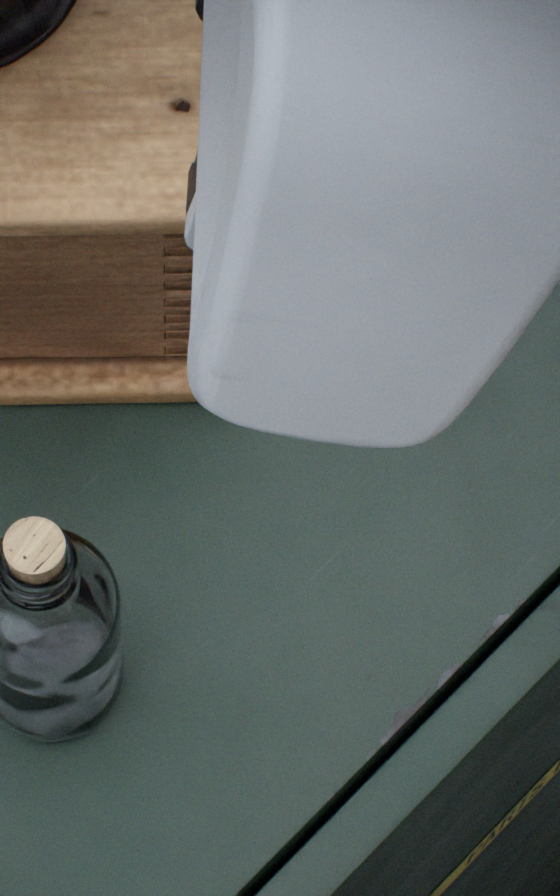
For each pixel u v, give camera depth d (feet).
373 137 0.987
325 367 1.087
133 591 2.276
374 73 0.979
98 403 2.341
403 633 2.263
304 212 1.008
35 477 2.320
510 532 2.303
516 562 2.291
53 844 2.182
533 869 3.774
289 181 0.996
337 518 2.307
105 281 2.189
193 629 2.262
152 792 2.202
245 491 2.317
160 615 2.267
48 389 2.319
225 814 2.194
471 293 1.046
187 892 2.166
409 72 0.982
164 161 2.041
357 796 2.212
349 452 2.333
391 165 0.994
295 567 2.287
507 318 1.060
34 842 2.183
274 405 1.114
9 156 2.041
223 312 1.060
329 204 1.005
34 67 2.075
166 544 2.295
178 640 2.258
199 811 2.195
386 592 2.278
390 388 1.100
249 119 0.987
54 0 2.092
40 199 2.026
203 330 1.085
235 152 1.010
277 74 0.974
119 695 2.237
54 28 2.085
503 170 1.000
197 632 2.261
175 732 2.224
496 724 2.243
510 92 0.990
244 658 2.252
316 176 0.995
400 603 2.274
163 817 2.193
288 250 1.025
